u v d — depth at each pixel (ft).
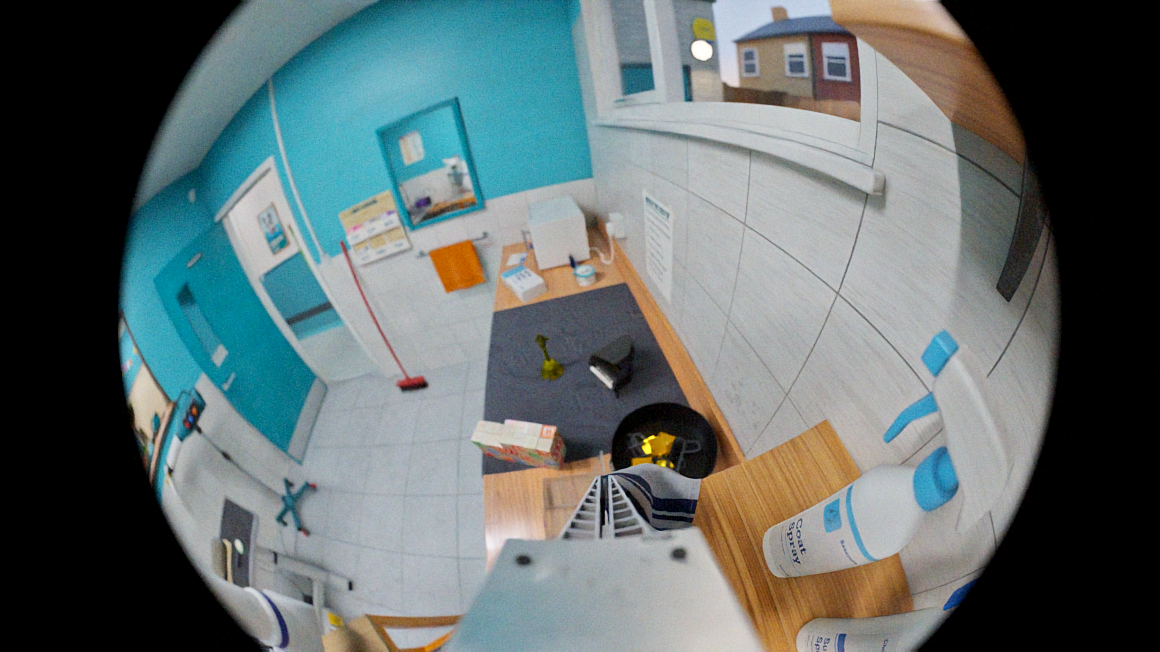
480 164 4.532
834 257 0.806
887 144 0.418
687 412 2.116
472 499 4.413
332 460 4.894
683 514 0.806
